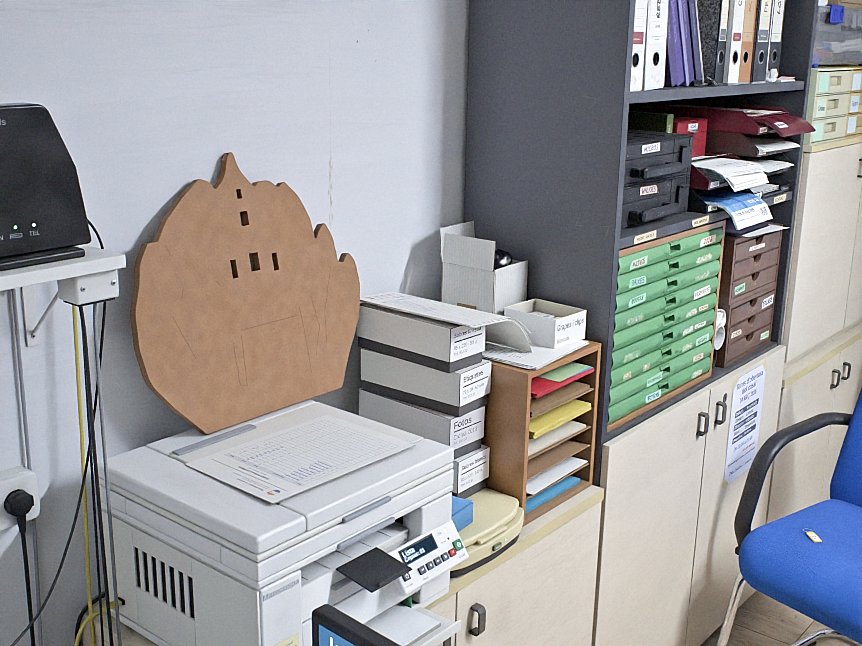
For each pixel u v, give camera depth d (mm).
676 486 2481
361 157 2017
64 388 1600
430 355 1898
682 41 2203
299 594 1452
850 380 3445
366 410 2047
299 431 1725
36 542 1599
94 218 1585
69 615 1686
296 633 1462
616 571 2311
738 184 2391
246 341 1765
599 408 2160
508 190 2197
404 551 1615
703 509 2643
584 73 2024
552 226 2144
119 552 1601
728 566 2868
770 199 2663
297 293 1854
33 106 1321
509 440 1974
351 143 1988
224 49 1715
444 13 2126
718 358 2659
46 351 1564
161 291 1637
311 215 1942
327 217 1976
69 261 1372
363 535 1529
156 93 1629
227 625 1450
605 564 2261
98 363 1458
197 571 1471
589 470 2176
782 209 2804
